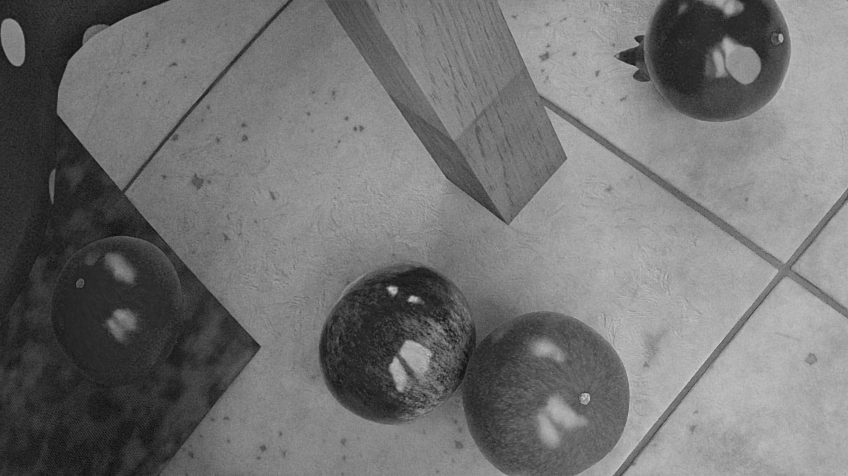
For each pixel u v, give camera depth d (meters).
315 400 0.659
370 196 0.695
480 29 0.522
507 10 0.730
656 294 0.672
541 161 0.670
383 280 0.582
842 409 0.650
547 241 0.683
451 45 0.510
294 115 0.714
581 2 0.729
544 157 0.670
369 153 0.704
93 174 0.700
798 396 0.653
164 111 0.721
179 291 0.619
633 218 0.685
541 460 0.574
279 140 0.709
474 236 0.685
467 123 0.569
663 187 0.692
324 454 0.650
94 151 0.716
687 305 0.669
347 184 0.698
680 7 0.621
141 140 0.716
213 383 0.655
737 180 0.690
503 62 0.560
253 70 0.726
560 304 0.671
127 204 0.692
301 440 0.653
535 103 0.617
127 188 0.708
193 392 0.654
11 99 0.243
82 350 0.571
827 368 0.657
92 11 0.275
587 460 0.589
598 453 0.592
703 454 0.645
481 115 0.576
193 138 0.714
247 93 0.721
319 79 0.721
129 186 0.708
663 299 0.671
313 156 0.705
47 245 0.689
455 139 0.569
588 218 0.686
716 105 0.643
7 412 0.658
